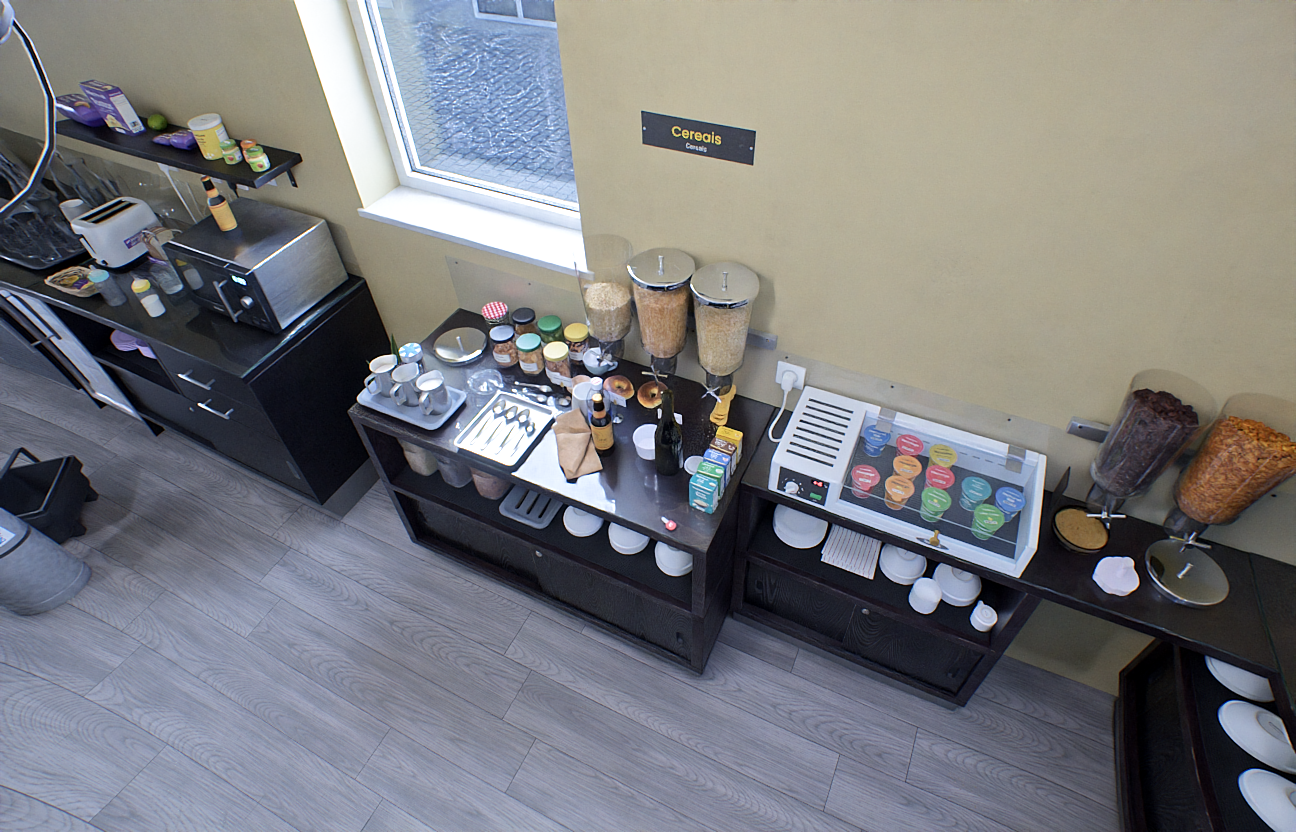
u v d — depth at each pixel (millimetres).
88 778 2280
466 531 2497
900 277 1697
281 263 2385
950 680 2174
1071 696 2377
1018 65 1300
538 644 2560
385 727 2355
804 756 2269
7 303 3041
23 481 2964
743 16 1463
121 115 2494
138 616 2658
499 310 2362
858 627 2205
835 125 1527
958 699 2204
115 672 2506
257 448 2760
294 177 2499
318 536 2916
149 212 2838
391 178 2512
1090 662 2316
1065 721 2318
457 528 2515
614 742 2312
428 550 2857
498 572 2569
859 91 1459
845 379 1981
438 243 2384
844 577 2130
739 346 1899
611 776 2237
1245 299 1386
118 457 3248
